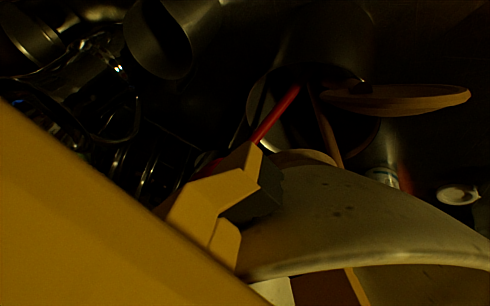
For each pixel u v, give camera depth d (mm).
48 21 396
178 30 380
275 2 323
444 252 55
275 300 146
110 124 669
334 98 130
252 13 342
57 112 393
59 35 404
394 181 512
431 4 276
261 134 265
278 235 64
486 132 411
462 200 525
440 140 447
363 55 228
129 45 311
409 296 122
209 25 317
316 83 291
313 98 285
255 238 66
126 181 2109
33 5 393
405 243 55
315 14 271
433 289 112
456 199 532
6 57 979
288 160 123
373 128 235
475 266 58
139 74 402
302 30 252
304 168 103
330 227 61
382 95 163
